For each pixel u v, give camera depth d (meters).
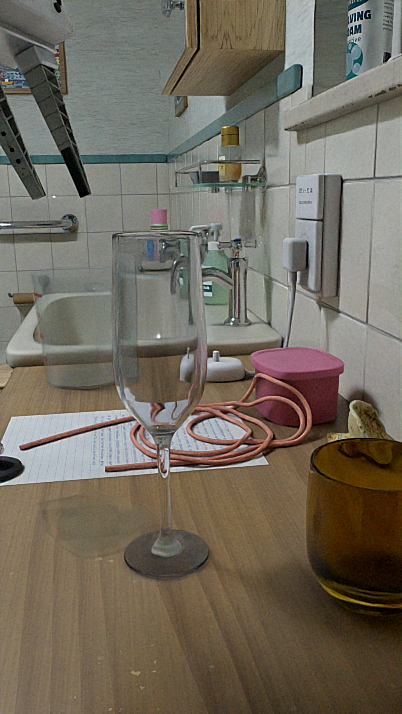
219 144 1.465
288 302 0.969
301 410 0.651
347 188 0.710
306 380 0.643
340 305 0.751
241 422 0.657
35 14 0.365
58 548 0.436
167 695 0.306
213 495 0.509
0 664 0.328
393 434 0.626
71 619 0.362
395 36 0.793
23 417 0.700
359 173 0.675
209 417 0.685
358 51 0.716
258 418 0.684
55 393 0.785
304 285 0.788
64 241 2.651
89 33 2.477
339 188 0.726
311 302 0.859
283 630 0.350
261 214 1.107
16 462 0.562
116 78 2.532
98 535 0.450
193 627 0.354
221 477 0.542
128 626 0.355
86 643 0.342
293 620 0.358
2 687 0.313
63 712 0.297
